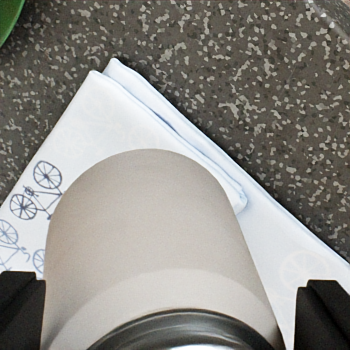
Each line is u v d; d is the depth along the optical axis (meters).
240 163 0.296
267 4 0.264
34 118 0.328
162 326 0.087
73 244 0.123
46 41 0.308
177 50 0.286
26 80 0.321
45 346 0.097
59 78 0.313
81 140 0.301
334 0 0.279
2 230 0.342
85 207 0.139
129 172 0.151
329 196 0.286
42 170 0.314
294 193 0.292
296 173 0.288
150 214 0.123
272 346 0.093
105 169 0.159
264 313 0.103
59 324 0.097
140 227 0.117
